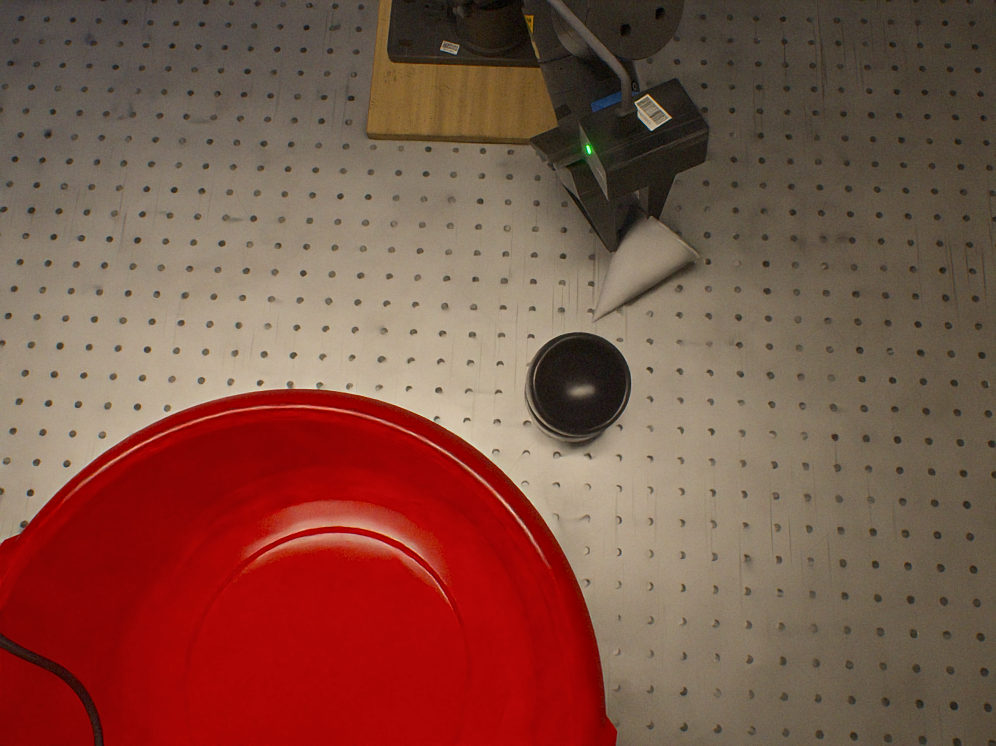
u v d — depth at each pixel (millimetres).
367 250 632
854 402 594
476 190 644
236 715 541
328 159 654
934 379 598
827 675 545
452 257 629
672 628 555
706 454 586
